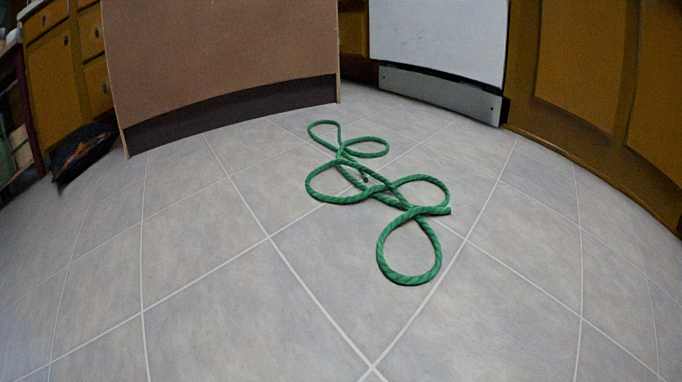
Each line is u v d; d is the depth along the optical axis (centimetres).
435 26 71.3
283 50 77.0
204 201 44.7
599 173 41.8
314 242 35.3
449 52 70.6
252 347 22.7
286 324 25.1
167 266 31.0
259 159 57.8
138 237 35.9
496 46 56.5
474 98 74.1
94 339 18.5
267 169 53.5
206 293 27.9
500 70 58.0
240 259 32.8
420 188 44.6
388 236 35.3
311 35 78.3
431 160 53.2
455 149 57.4
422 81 90.0
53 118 69.3
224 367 20.6
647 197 24.7
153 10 54.3
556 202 36.8
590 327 15.8
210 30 65.2
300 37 77.2
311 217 39.8
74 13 63.2
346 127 71.2
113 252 32.1
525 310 21.8
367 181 46.9
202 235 36.8
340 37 111.1
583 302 18.9
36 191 56.9
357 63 123.3
